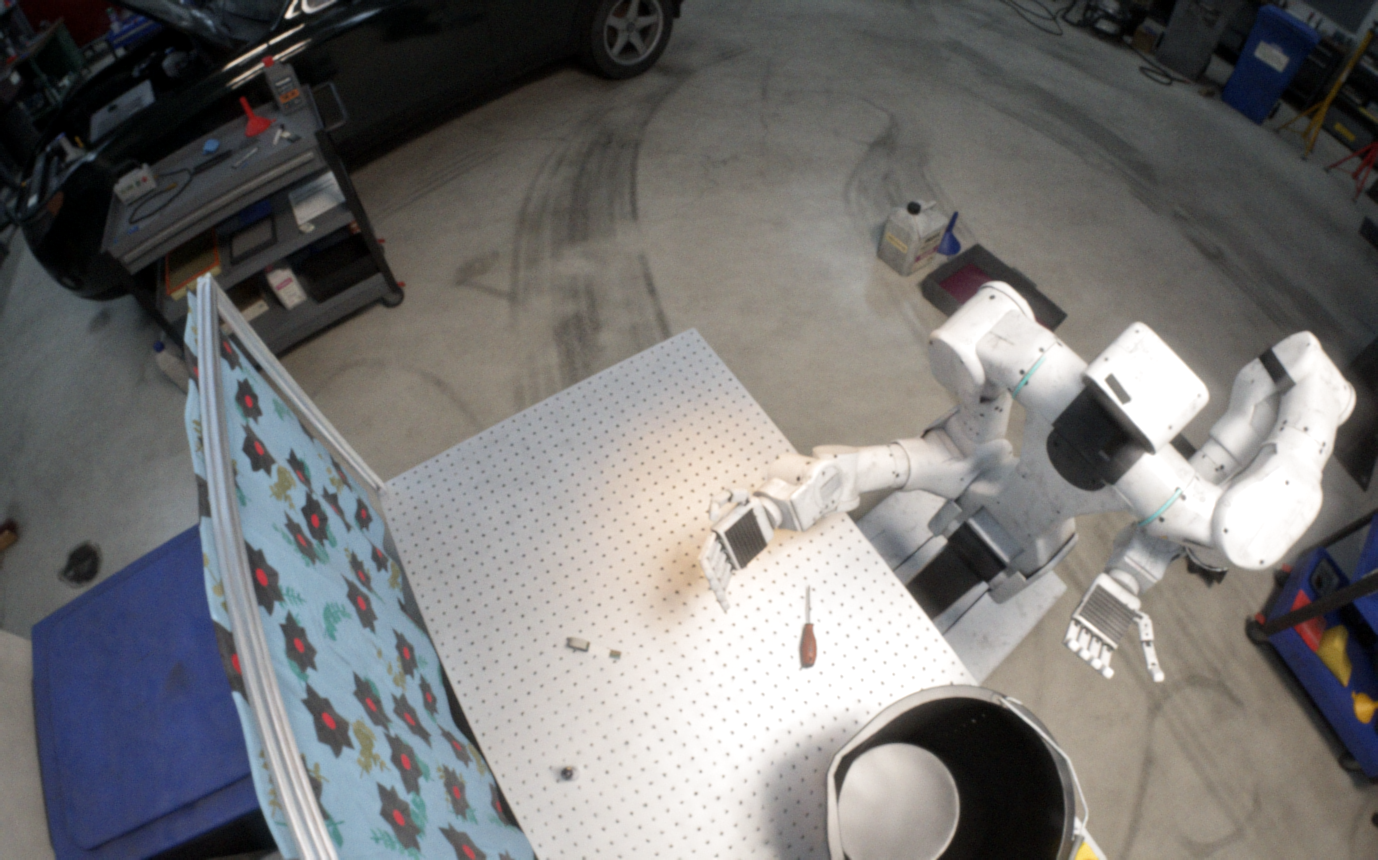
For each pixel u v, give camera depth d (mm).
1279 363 604
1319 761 1335
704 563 783
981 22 4282
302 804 335
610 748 889
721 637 986
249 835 857
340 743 488
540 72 3539
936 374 884
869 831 800
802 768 870
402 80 2437
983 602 1371
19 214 1767
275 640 489
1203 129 3597
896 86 3453
